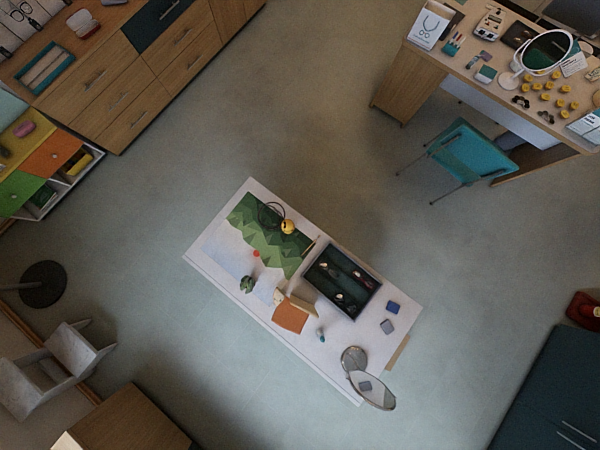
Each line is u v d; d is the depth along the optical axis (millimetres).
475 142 1343
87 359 1684
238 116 2293
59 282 2004
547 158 1700
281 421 1819
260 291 1166
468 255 2028
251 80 2363
